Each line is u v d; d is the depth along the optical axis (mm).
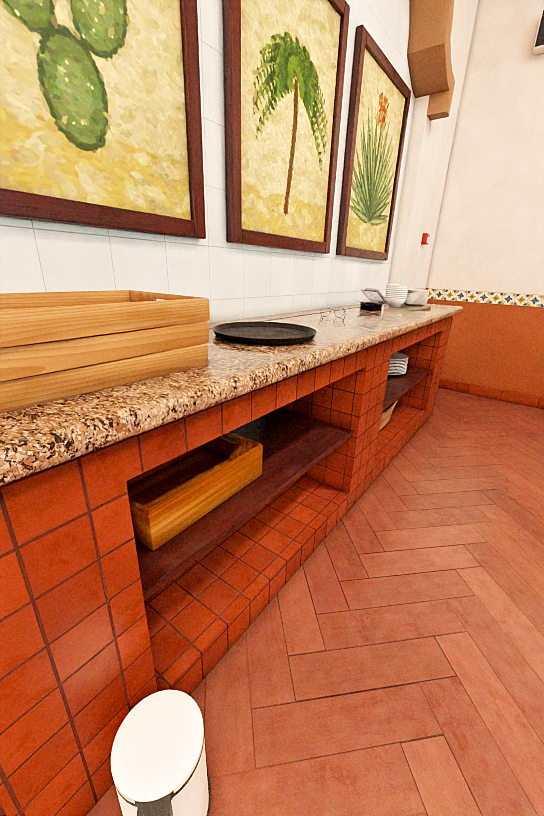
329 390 1600
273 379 838
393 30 2022
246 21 1200
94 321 582
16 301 726
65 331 548
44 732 617
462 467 2192
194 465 1237
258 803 783
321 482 1770
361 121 1945
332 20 1550
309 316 1751
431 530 1641
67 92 849
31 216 837
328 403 1623
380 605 1261
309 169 1677
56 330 537
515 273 3086
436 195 3088
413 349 2678
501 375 3367
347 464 1656
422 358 2658
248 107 1296
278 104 1413
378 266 2687
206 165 1238
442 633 1170
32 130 813
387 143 2260
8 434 457
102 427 512
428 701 982
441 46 2119
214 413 771
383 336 1390
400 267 2847
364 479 1845
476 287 3287
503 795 809
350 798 795
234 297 1512
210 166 1252
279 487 1145
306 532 1428
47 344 538
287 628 1167
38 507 513
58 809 688
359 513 1738
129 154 999
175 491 1091
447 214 3262
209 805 774
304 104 1537
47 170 855
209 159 1241
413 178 2618
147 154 1040
